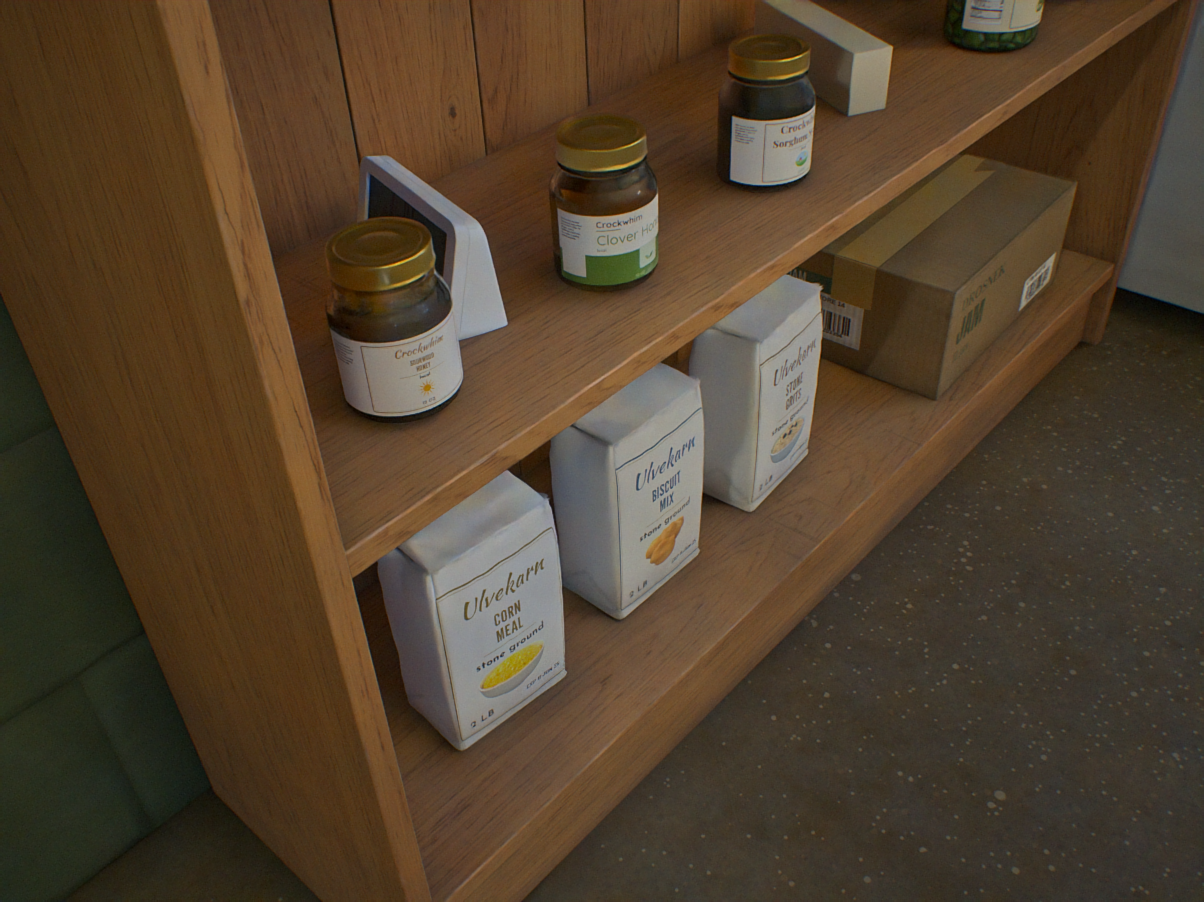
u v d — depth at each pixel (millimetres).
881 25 1098
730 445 1031
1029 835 927
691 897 903
